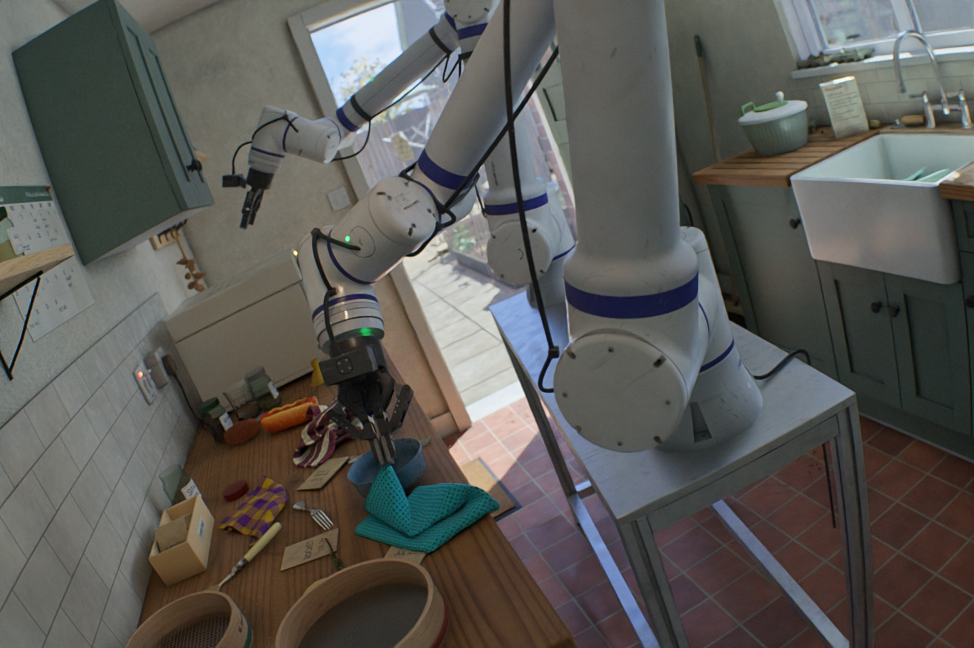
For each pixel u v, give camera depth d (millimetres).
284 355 1781
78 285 1293
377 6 3038
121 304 1569
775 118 2100
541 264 1627
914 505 1633
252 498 1192
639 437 775
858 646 1067
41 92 1262
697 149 3330
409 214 878
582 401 788
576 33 637
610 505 921
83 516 887
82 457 981
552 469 2698
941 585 1328
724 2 2562
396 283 3128
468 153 929
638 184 683
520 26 808
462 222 7818
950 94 1587
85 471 969
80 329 1220
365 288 953
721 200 2354
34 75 1246
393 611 746
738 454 905
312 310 949
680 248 741
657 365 732
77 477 929
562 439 2896
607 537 2155
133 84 1346
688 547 1944
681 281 721
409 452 1071
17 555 647
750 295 2459
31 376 916
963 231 1345
